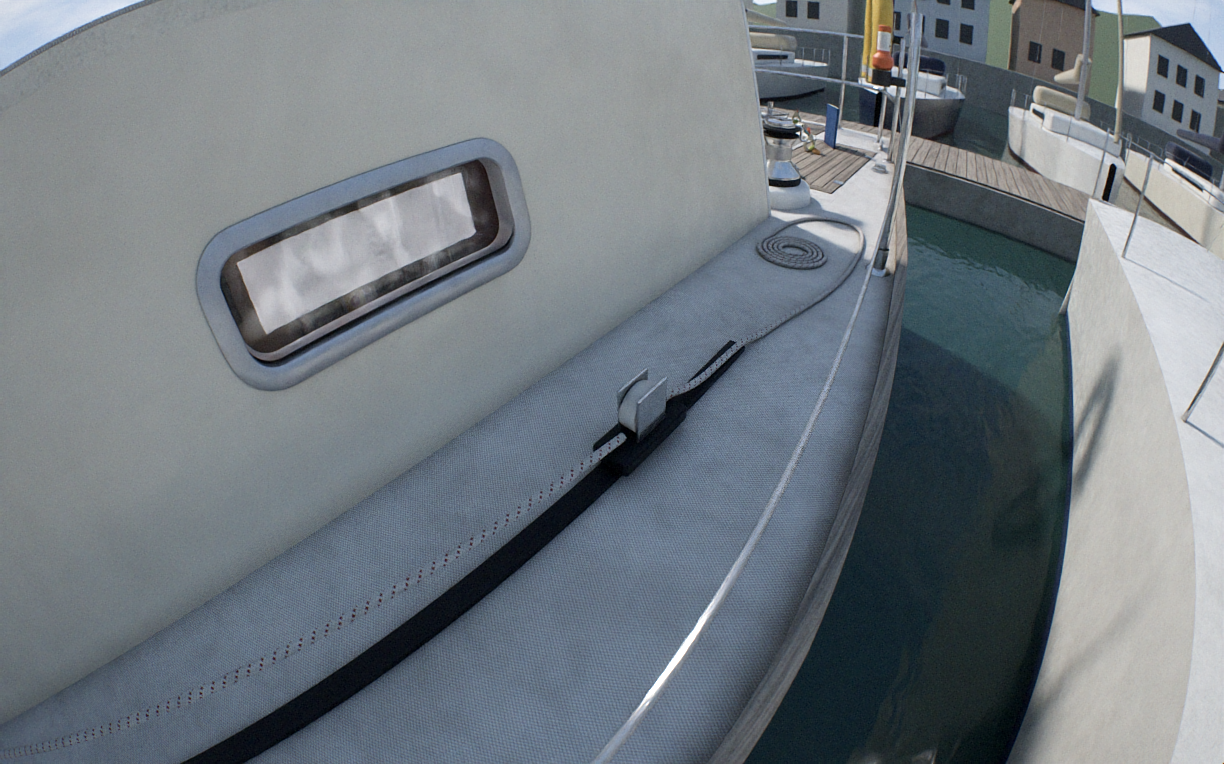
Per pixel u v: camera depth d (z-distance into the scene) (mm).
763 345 819
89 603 236
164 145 322
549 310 762
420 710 325
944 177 4454
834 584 400
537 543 499
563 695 352
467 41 568
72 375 263
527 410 708
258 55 377
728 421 669
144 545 319
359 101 481
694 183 1014
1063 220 3531
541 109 683
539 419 691
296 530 482
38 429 222
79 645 200
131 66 268
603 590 457
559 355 794
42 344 232
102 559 268
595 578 470
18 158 181
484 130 618
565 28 685
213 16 322
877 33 1682
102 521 278
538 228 719
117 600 272
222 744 216
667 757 291
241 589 406
